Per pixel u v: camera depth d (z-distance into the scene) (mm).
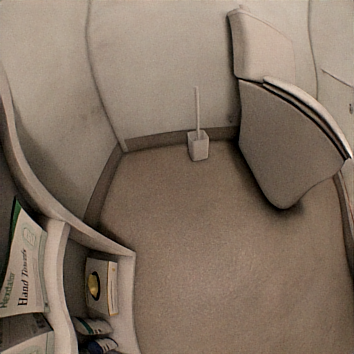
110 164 674
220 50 419
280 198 390
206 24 317
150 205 540
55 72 190
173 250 399
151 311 247
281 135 289
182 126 738
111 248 281
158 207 529
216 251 375
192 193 556
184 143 823
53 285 55
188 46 417
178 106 647
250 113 462
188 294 287
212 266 342
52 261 94
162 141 807
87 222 424
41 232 112
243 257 339
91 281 235
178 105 643
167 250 401
